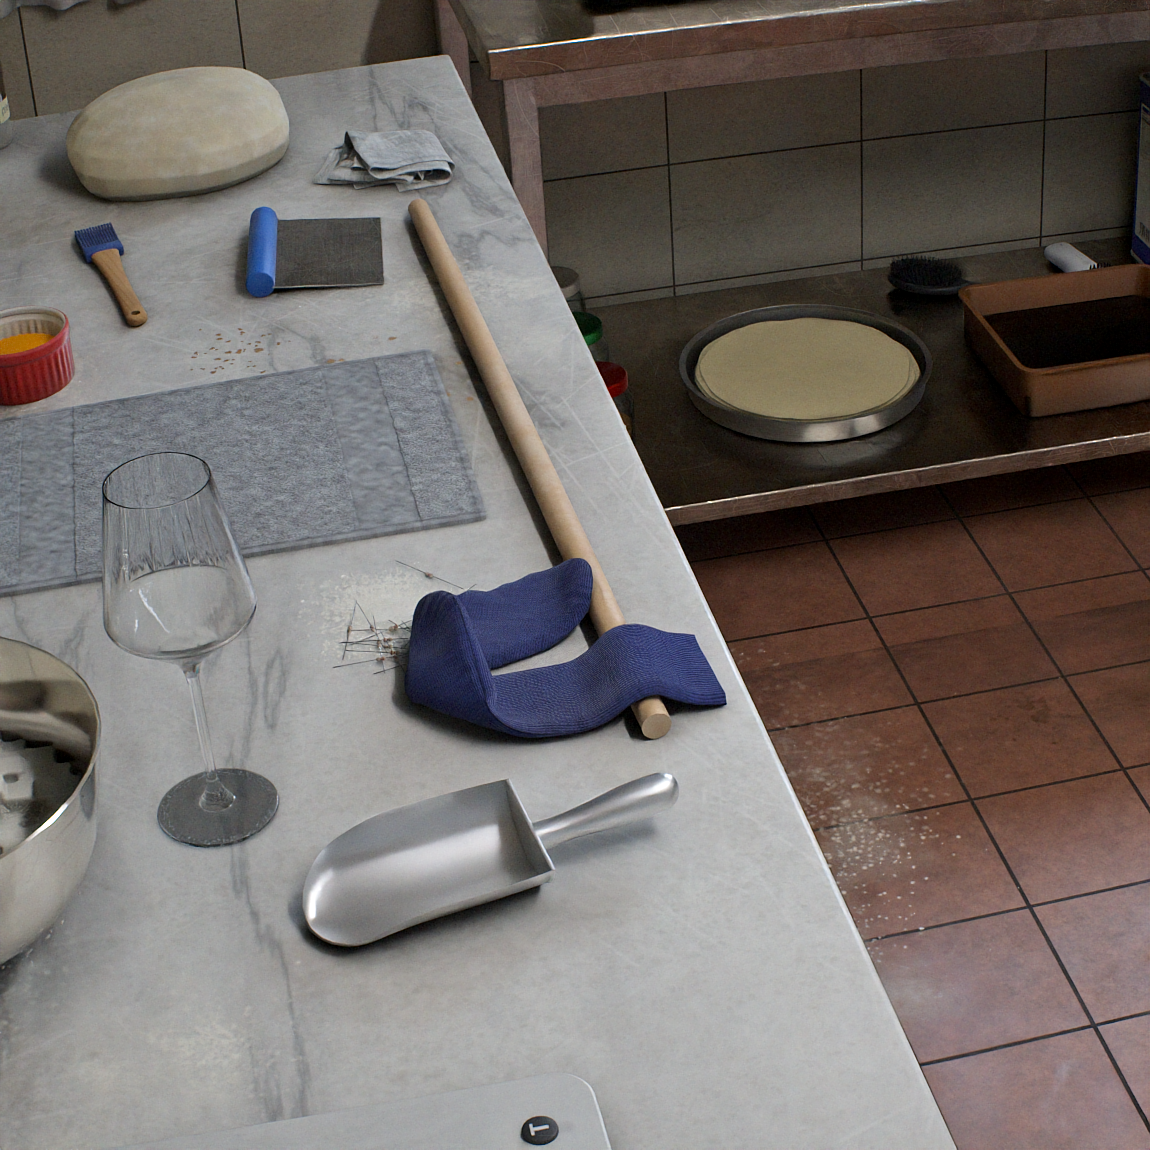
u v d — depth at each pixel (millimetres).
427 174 2065
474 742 1344
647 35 2467
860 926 2464
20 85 3004
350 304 1853
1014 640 2898
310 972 1183
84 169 2068
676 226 3325
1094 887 2486
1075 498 3179
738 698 1363
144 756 1352
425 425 1663
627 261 3341
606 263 3336
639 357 3191
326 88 2289
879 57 2567
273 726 1370
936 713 2780
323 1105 1100
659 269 3358
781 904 1205
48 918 1152
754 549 3121
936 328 3213
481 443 1644
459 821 1247
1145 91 3218
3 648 1254
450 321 1814
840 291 3330
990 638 2906
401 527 1546
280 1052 1133
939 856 2553
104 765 1347
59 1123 1097
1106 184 3427
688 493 2872
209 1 2996
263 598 1490
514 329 1794
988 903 2479
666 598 1459
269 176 2099
